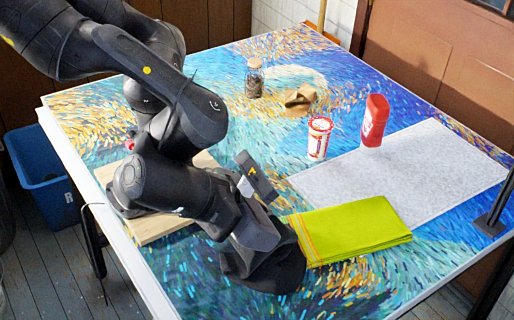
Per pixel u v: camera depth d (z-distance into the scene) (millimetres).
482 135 1754
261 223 891
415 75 1917
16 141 2308
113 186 1207
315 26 2258
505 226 1212
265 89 1642
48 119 1470
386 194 1288
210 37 2670
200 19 2571
